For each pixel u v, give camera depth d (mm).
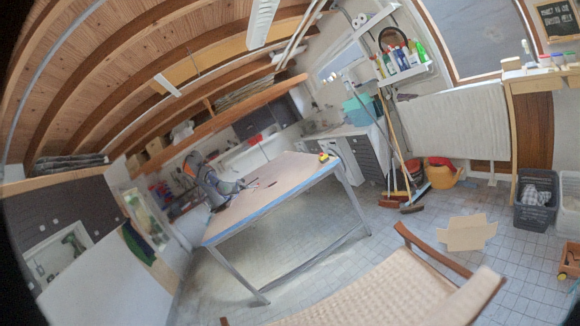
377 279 746
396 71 1535
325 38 2325
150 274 1457
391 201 1793
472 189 1256
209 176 1334
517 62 500
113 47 529
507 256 514
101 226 894
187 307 1427
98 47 466
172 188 3463
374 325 513
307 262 1420
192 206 3004
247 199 1604
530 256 343
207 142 3775
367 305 630
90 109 799
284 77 4041
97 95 782
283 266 1769
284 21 1566
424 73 1382
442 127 1428
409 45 1370
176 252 2501
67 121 559
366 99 1943
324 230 2088
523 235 501
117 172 1871
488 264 599
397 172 2013
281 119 4031
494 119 890
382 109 2064
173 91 1574
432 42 1136
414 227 1384
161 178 3358
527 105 611
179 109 2208
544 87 311
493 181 1080
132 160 2223
